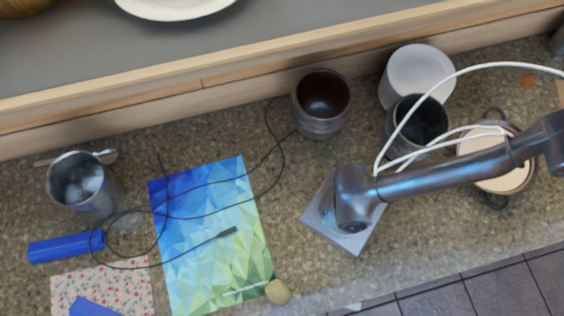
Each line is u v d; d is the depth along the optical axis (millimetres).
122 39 691
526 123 956
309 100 899
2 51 678
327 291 818
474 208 883
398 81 878
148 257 835
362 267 836
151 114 888
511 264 1829
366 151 924
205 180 894
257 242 849
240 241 849
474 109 966
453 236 861
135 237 849
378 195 697
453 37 940
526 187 850
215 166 905
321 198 867
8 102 647
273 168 906
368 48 891
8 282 814
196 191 885
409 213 877
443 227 867
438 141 821
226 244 847
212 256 838
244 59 690
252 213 870
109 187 786
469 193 894
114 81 664
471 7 734
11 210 864
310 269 833
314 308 807
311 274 829
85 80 662
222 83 864
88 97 669
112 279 818
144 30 698
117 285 815
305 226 863
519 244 858
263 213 871
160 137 927
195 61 679
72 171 817
